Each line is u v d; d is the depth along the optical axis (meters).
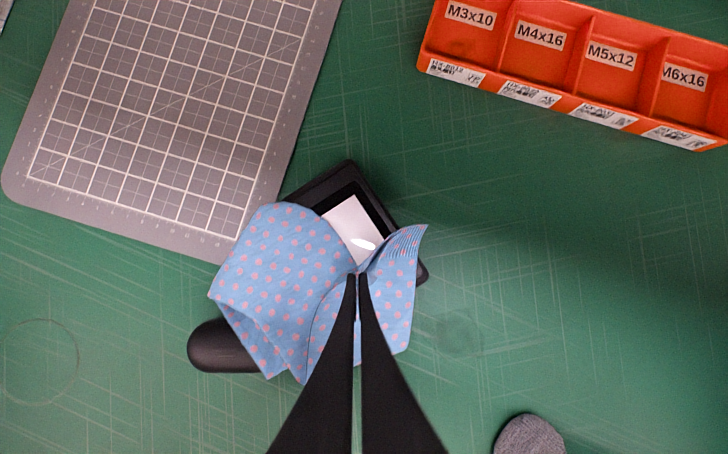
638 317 0.232
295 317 0.210
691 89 0.242
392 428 0.081
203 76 0.242
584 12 0.230
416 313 0.231
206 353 0.203
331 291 0.193
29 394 0.226
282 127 0.239
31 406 0.226
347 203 0.219
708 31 0.248
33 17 0.247
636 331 0.231
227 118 0.239
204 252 0.232
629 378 0.228
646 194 0.239
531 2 0.234
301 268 0.217
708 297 0.233
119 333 0.230
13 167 0.236
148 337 0.229
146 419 0.225
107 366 0.228
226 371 0.205
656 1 0.250
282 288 0.217
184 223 0.233
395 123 0.242
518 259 0.235
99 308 0.231
